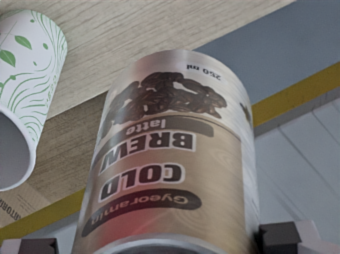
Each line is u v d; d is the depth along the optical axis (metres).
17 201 1.815
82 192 0.791
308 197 0.664
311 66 1.198
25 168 0.611
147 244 0.239
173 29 0.637
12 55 0.616
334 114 0.614
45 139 1.774
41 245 0.265
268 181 0.667
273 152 0.649
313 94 0.638
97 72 0.679
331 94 0.617
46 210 0.816
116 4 0.638
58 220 0.779
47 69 0.631
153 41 0.648
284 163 0.652
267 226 0.262
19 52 0.621
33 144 0.587
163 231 0.243
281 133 0.637
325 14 1.146
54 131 1.755
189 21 0.629
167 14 0.631
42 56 0.632
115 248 0.241
